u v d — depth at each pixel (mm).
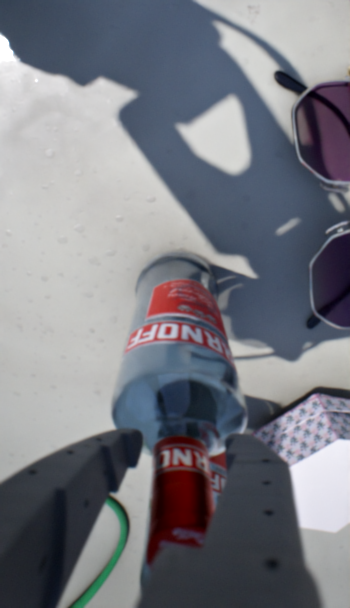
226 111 208
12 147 197
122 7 196
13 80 193
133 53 199
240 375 227
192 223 213
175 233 213
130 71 200
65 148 201
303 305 226
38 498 54
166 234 212
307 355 231
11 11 188
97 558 235
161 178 208
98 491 68
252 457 73
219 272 218
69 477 60
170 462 81
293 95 212
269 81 209
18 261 204
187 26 201
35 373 212
